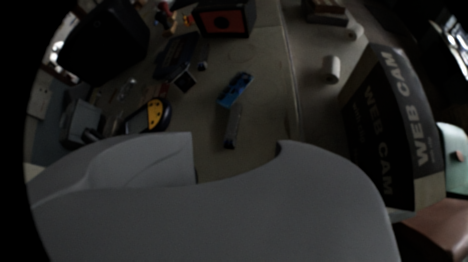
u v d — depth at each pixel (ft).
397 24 4.273
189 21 0.867
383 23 4.326
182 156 0.251
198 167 0.667
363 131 0.715
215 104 0.718
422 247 0.952
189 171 0.296
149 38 0.878
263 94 0.698
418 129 0.393
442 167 0.348
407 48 3.965
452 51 1.794
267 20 0.811
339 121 0.962
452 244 0.582
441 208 1.283
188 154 0.289
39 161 1.468
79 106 0.539
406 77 0.435
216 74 0.755
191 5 1.005
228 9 0.572
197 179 0.646
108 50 0.622
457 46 1.624
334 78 0.925
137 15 0.645
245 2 0.571
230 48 0.786
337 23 1.098
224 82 0.737
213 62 0.777
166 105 0.712
